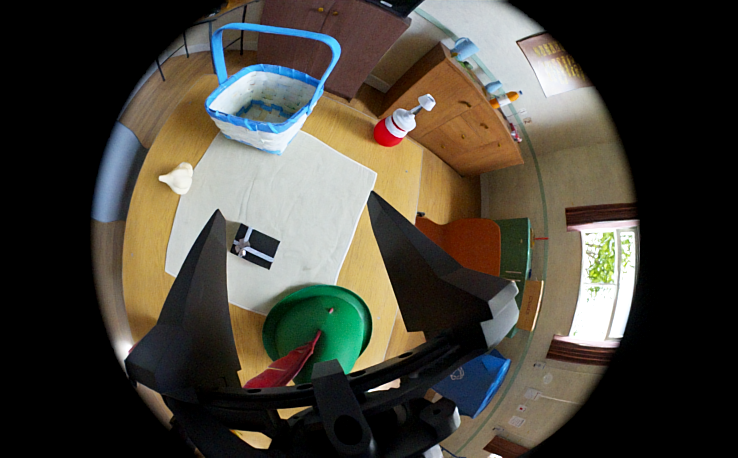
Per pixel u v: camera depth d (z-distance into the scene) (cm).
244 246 23.5
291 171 29.8
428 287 6.5
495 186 186.2
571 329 55.4
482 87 68.7
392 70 102.6
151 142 36.2
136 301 9.9
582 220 65.9
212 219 5.6
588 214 58.7
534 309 88.4
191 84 43.9
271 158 27.9
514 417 55.3
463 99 78.6
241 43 47.3
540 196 122.9
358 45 56.9
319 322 25.3
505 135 90.6
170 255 17.5
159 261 15.8
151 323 11.8
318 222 32.4
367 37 50.1
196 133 18.9
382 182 39.6
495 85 68.6
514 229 124.2
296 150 30.2
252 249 24.5
